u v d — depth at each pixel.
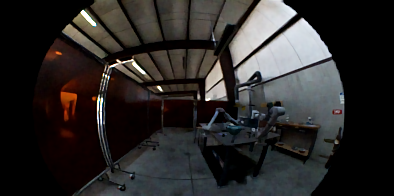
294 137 1.175
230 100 4.170
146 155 1.727
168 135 3.638
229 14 1.922
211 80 9.551
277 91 1.863
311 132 0.581
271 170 0.852
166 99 4.036
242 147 2.177
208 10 1.862
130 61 5.972
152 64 7.336
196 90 19.723
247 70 3.421
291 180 0.360
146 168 1.224
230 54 4.441
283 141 1.517
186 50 5.531
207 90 11.455
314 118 0.650
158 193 0.673
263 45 1.952
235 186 0.759
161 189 0.761
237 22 2.405
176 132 4.247
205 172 1.216
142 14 1.726
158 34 3.593
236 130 0.980
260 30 1.631
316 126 0.500
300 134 1.004
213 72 8.649
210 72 9.862
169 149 2.209
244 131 1.194
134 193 0.567
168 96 25.664
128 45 3.915
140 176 0.964
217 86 7.756
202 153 2.001
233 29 1.027
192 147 2.411
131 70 7.680
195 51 5.877
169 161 1.581
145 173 1.072
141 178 0.921
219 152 1.597
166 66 8.129
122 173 0.909
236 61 4.225
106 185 0.501
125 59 5.554
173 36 3.963
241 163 0.954
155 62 7.096
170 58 6.748
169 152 2.022
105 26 1.470
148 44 4.248
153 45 4.280
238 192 0.622
